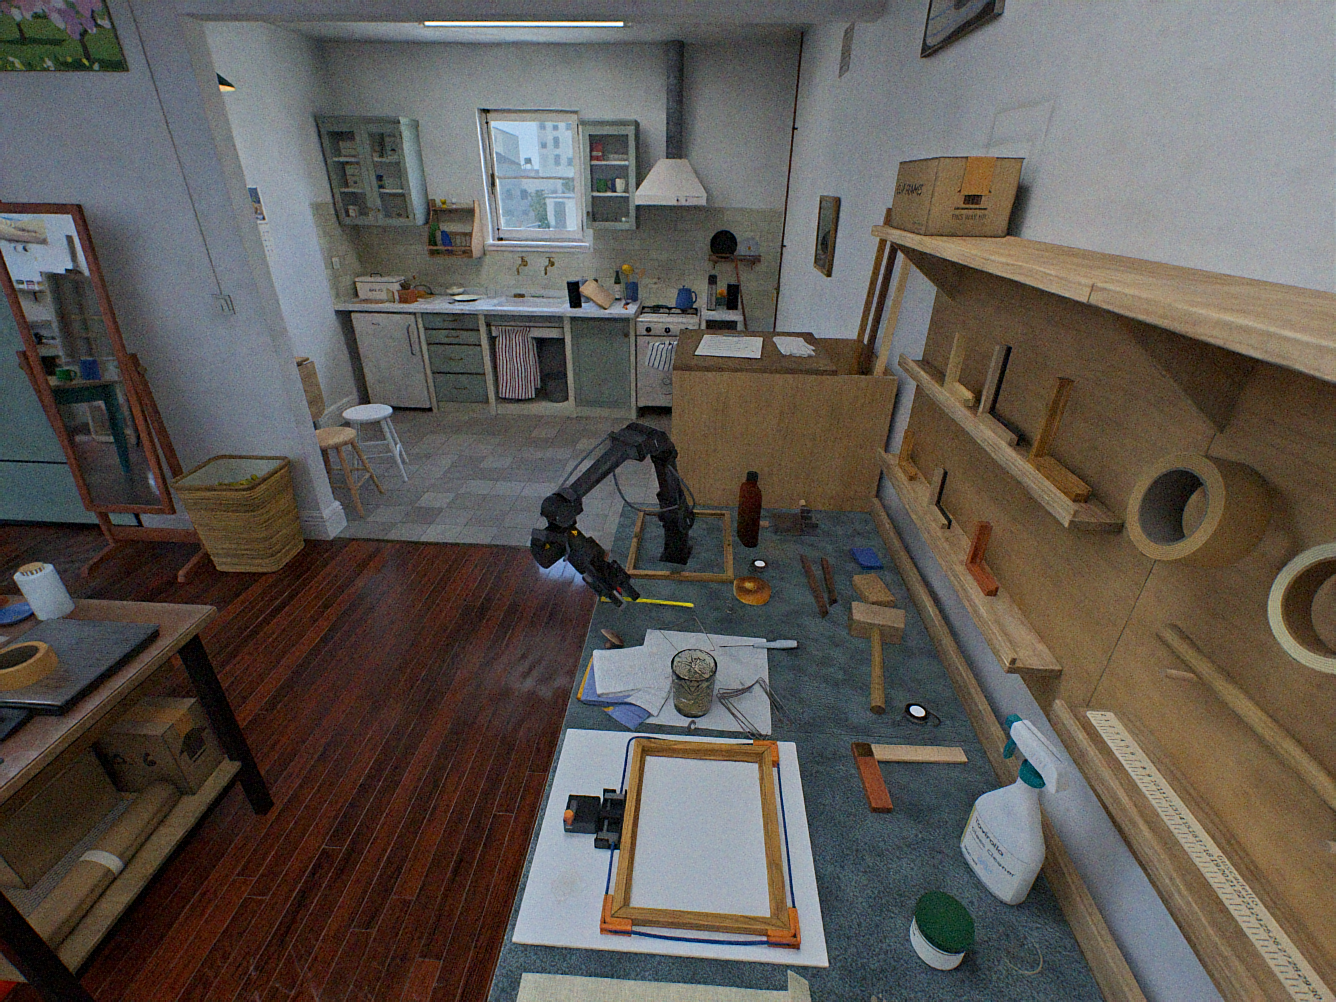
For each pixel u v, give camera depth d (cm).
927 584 152.6
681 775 104.3
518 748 213.8
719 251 494.7
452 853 180.1
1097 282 60.9
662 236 496.6
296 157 429.3
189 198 257.8
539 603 287.3
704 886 87.9
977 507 123.3
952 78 150.3
